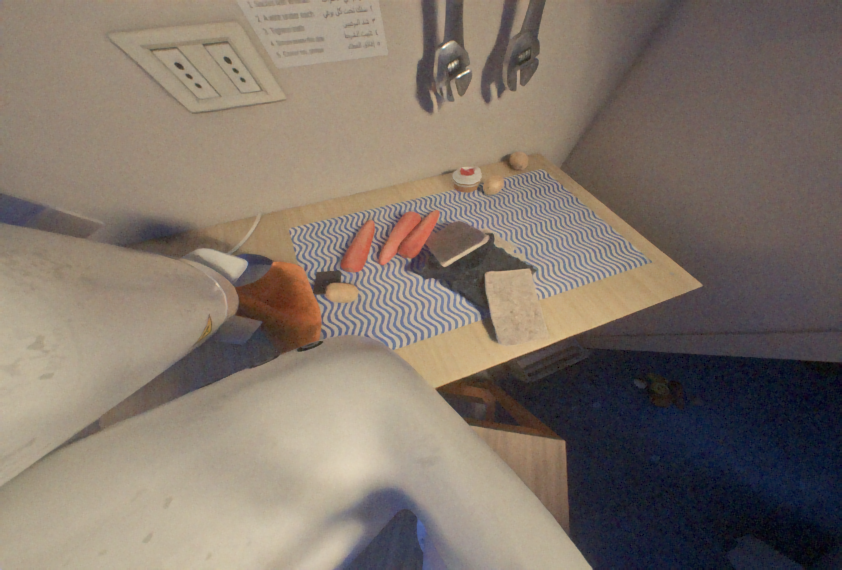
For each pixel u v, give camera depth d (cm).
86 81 22.1
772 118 30.1
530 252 40.2
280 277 33.0
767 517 82.0
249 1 20.7
